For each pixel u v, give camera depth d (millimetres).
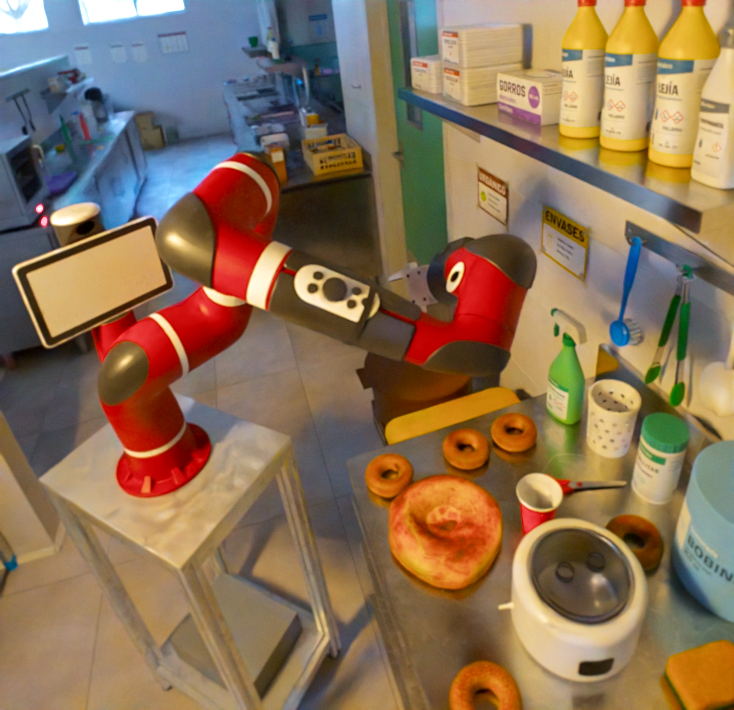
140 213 5350
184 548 931
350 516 1987
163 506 1020
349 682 1459
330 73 8310
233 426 1216
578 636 672
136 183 5659
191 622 1424
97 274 921
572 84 955
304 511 1259
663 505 966
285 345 3059
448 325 650
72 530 1142
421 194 2747
